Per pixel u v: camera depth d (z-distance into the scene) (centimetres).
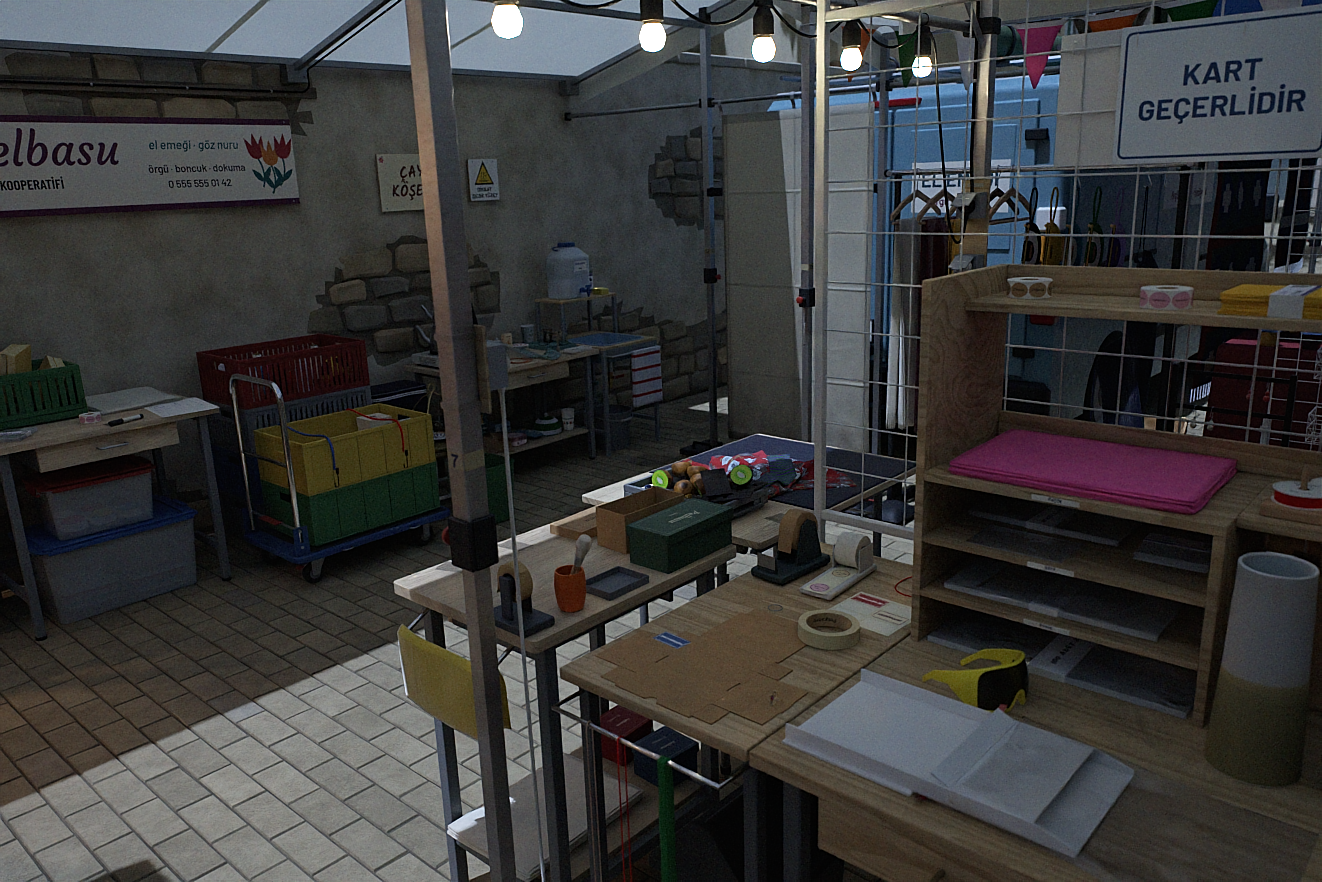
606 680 158.1
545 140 574.2
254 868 231.2
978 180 259.0
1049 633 165.8
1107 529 158.8
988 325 168.9
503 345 146.7
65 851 239.6
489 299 560.9
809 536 196.8
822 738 134.7
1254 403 410.3
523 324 581.1
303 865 231.4
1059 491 146.3
